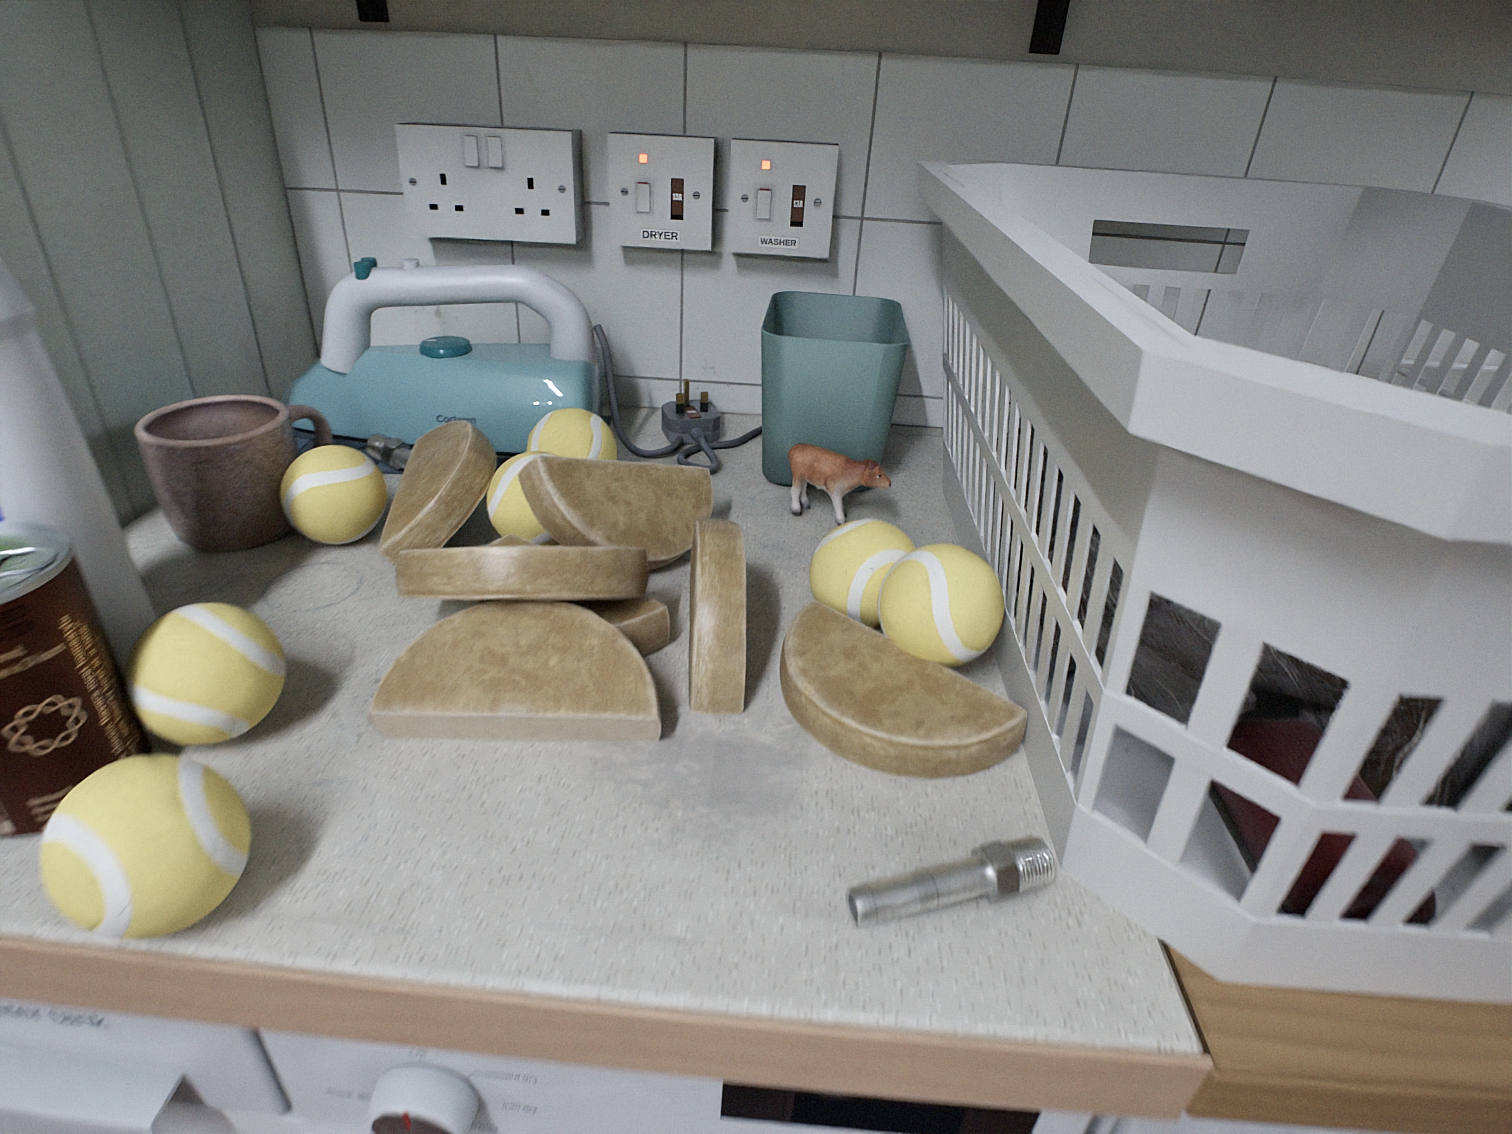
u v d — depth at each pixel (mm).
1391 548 204
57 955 319
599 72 691
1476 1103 300
